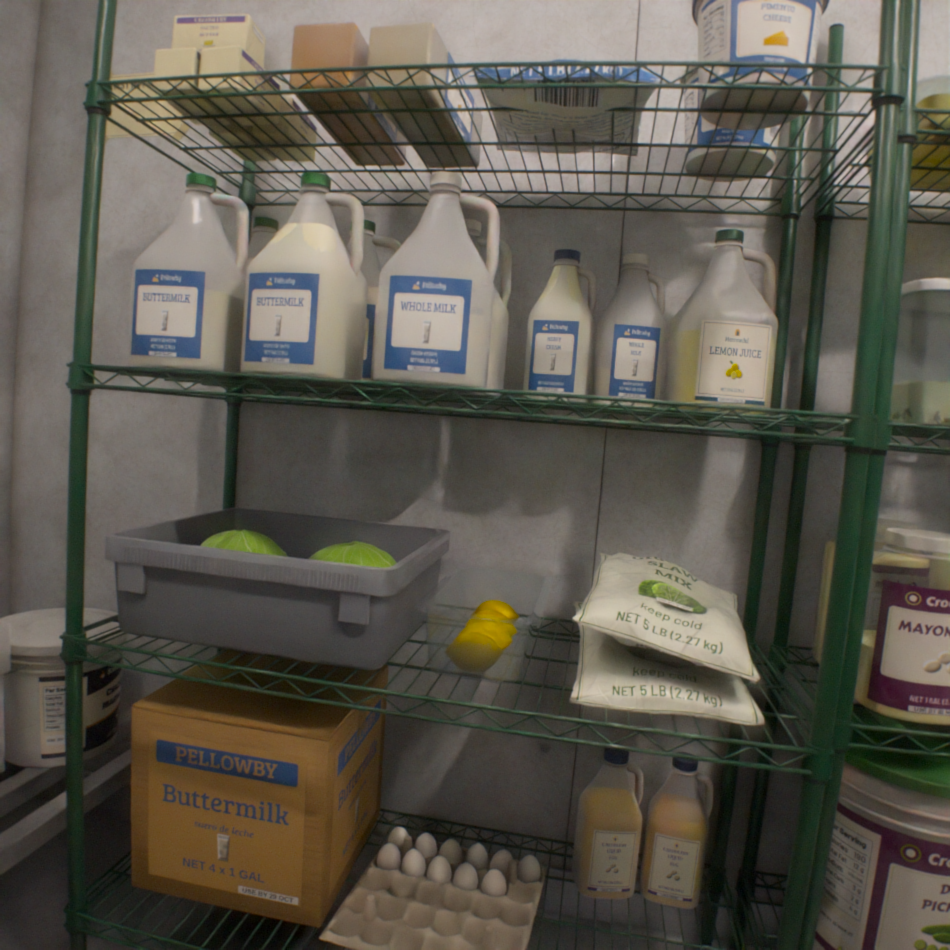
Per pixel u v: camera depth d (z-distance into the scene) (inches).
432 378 34.73
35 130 58.15
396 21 51.55
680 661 36.21
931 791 34.91
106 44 36.10
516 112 36.60
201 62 36.67
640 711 34.24
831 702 30.87
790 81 31.58
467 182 48.52
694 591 39.86
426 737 54.48
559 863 53.03
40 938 44.99
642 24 48.20
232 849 41.20
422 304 34.50
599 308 50.02
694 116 40.85
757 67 29.79
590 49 49.00
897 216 32.66
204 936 47.21
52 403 59.28
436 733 54.30
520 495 51.92
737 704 33.77
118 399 57.96
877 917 36.94
